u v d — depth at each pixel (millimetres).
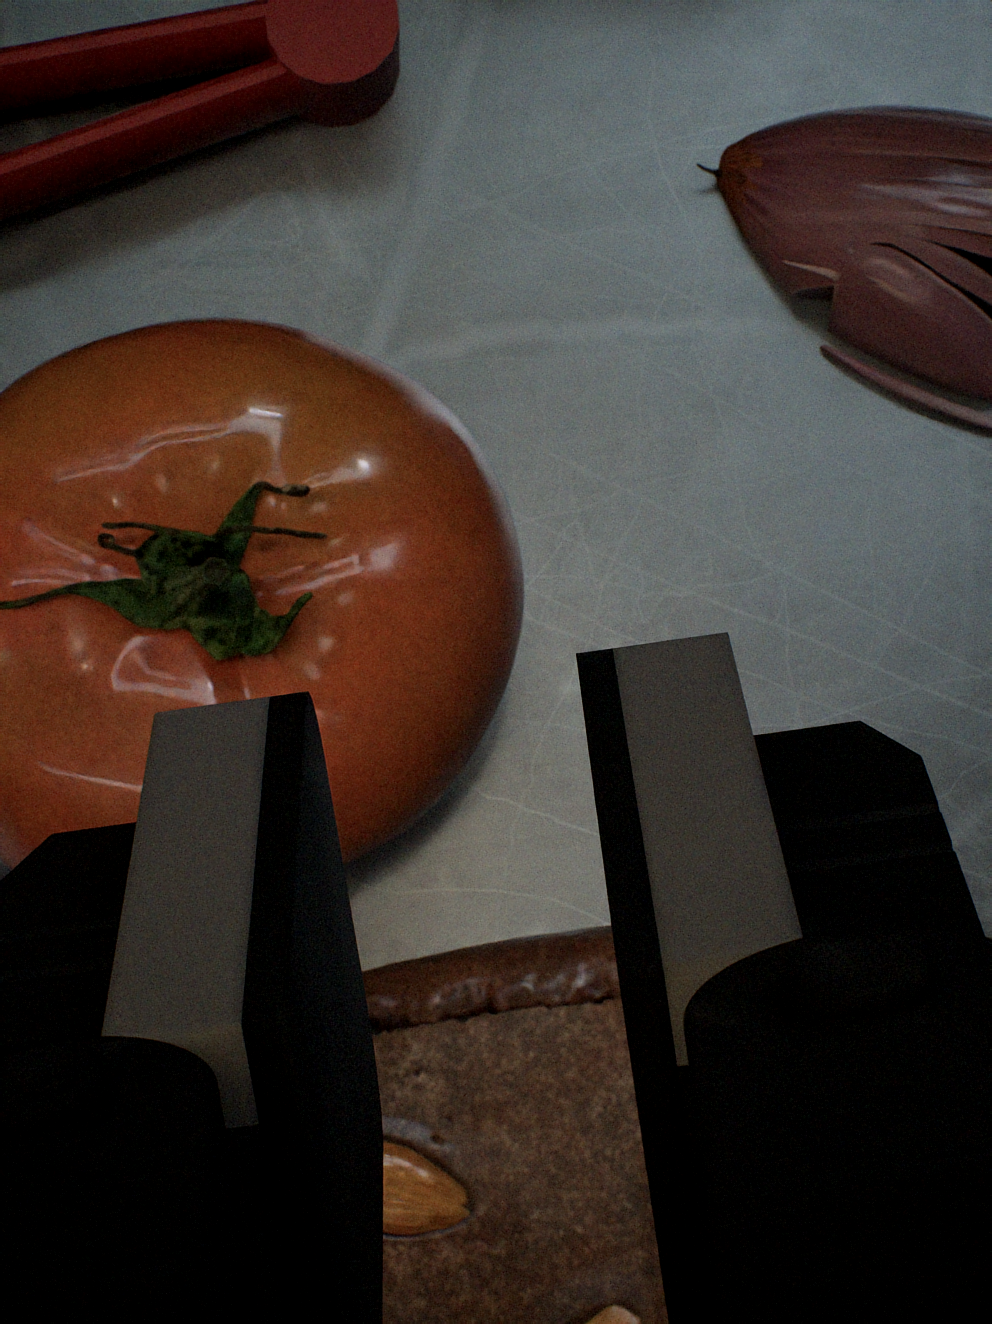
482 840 531
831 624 536
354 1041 167
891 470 539
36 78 525
